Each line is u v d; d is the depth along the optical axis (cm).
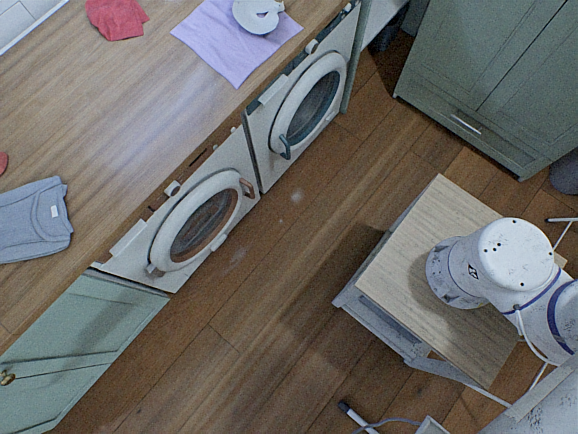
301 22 109.0
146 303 145.6
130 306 137.0
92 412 161.9
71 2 112.2
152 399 163.1
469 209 112.1
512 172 191.3
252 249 181.6
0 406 107.6
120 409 162.1
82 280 98.3
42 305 87.4
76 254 90.1
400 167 192.9
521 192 188.1
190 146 97.9
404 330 146.1
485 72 152.0
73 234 91.5
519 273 78.3
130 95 102.6
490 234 80.8
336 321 171.4
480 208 112.2
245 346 168.8
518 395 161.6
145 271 132.4
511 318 84.2
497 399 136.5
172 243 125.4
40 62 106.2
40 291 87.6
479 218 111.3
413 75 179.7
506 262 79.0
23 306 86.7
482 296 91.6
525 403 32.8
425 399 161.6
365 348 167.9
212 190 123.2
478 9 134.4
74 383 140.9
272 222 185.3
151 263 129.7
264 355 167.6
